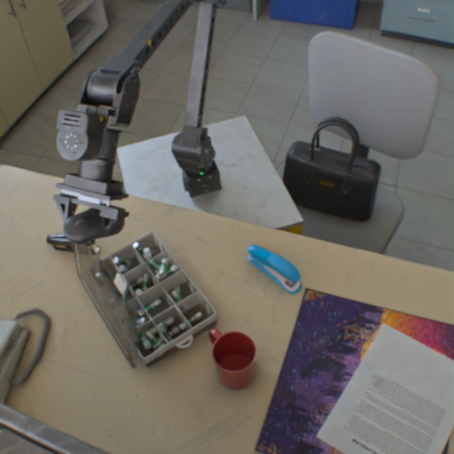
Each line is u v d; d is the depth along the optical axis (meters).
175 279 1.021
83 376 0.919
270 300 1.006
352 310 0.973
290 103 2.611
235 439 0.824
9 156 2.494
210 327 0.975
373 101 1.358
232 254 1.089
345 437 0.807
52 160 2.442
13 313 1.021
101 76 0.722
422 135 1.355
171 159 1.355
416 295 0.986
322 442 0.805
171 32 3.231
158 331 0.941
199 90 1.095
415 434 0.796
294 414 0.843
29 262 1.111
